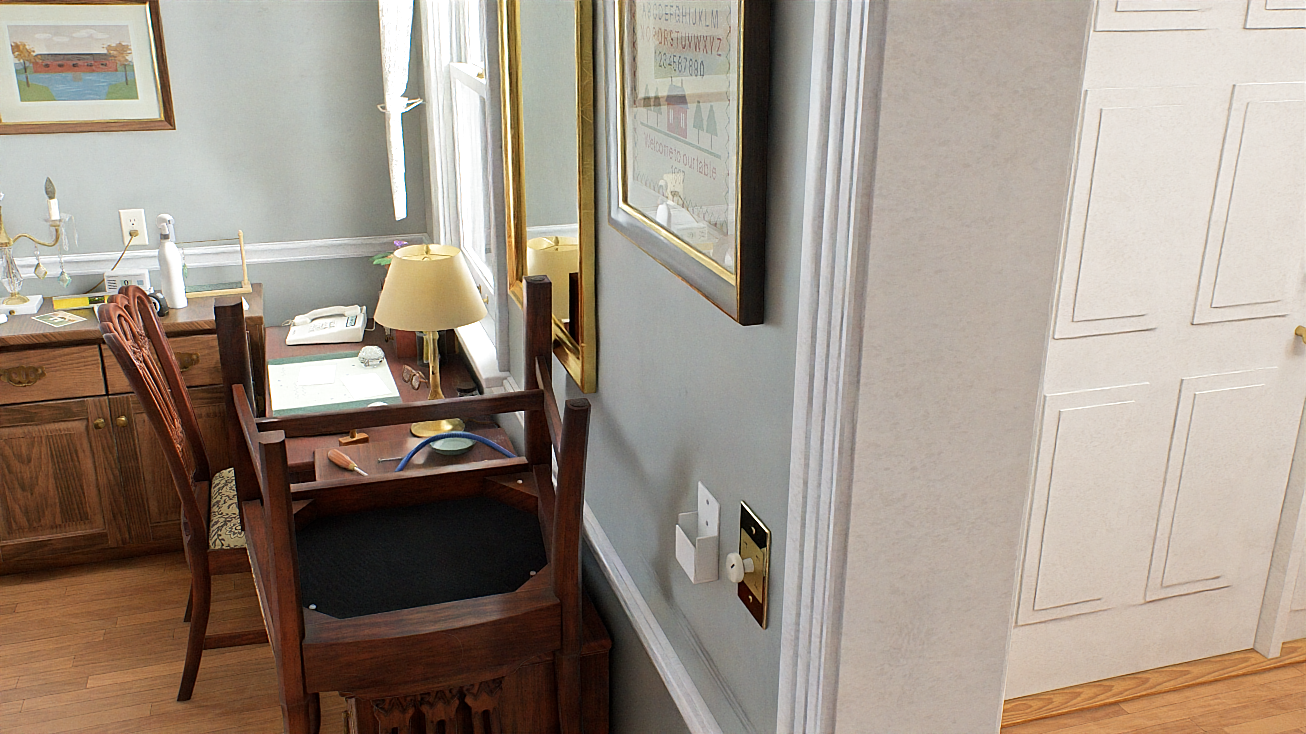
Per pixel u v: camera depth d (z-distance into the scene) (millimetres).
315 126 3636
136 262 3588
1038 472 2720
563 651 1715
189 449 3462
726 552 1316
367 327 3408
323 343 3265
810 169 969
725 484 1298
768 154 1096
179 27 3426
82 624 3255
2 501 3342
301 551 1884
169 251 3383
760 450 1187
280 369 3047
